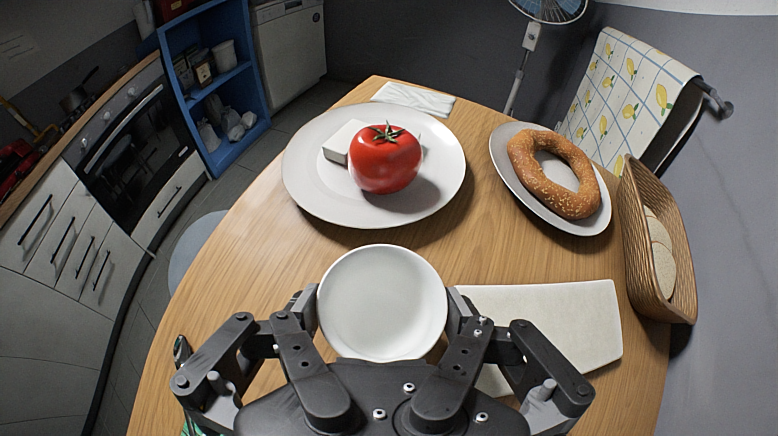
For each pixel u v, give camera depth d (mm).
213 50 786
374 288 176
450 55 1321
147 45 413
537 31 752
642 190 256
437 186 235
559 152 280
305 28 1196
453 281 200
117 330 574
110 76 376
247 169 1233
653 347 152
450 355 73
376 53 1498
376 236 218
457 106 343
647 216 209
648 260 155
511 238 226
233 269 190
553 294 181
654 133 251
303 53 1333
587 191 228
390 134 199
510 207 246
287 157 241
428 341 121
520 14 888
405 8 1137
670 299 172
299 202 210
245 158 1280
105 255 496
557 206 223
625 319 179
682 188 214
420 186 240
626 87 357
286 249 205
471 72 1361
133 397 420
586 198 219
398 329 169
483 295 179
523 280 203
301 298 118
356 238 216
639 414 106
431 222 229
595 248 226
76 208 285
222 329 78
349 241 214
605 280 189
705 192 142
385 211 216
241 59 1006
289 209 227
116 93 330
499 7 911
